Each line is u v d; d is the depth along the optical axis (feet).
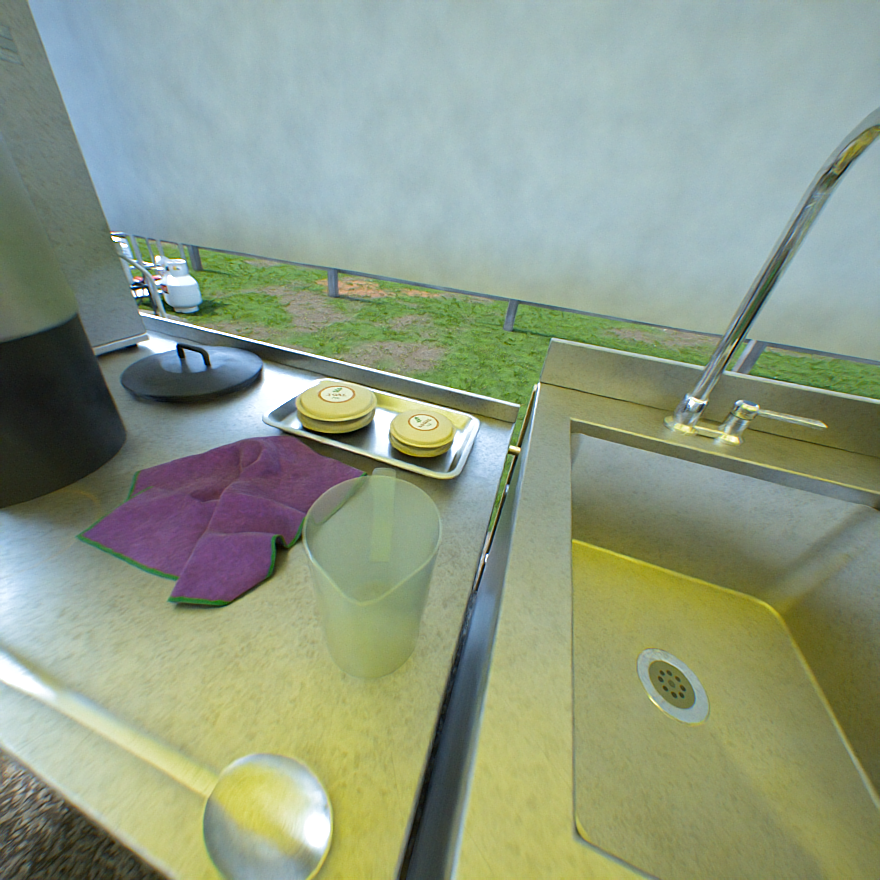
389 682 0.983
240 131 2.168
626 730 1.308
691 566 1.875
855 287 1.579
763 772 1.241
